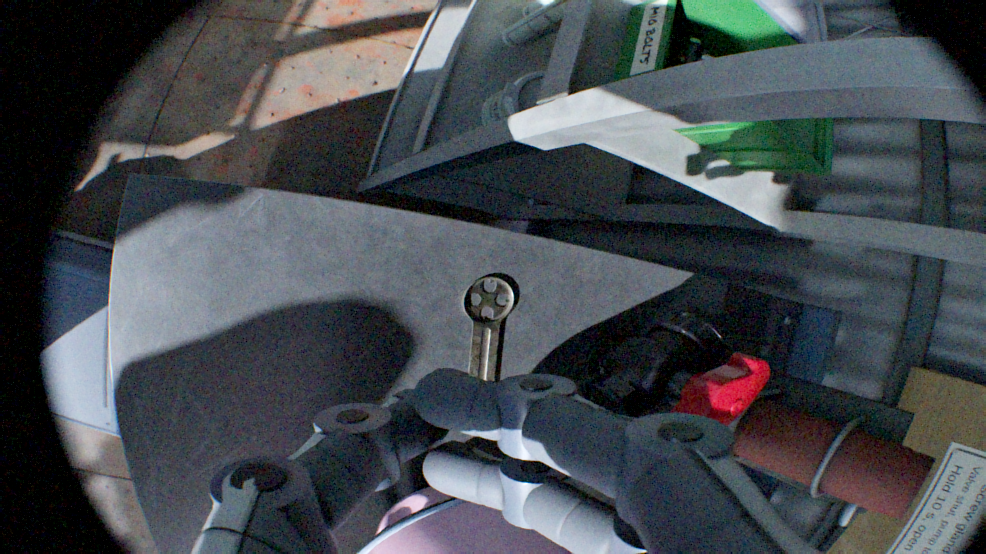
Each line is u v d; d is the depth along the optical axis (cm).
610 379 29.7
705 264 76.5
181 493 19.6
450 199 103.0
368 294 24.9
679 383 28.5
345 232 23.3
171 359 18.8
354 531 27.3
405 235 25.2
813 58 15.3
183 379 19.4
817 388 37.5
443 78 60.1
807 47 15.5
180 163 75.0
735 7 28.7
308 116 90.3
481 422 9.0
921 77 10.8
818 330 51.4
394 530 18.3
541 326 31.9
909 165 45.2
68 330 49.1
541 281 31.1
